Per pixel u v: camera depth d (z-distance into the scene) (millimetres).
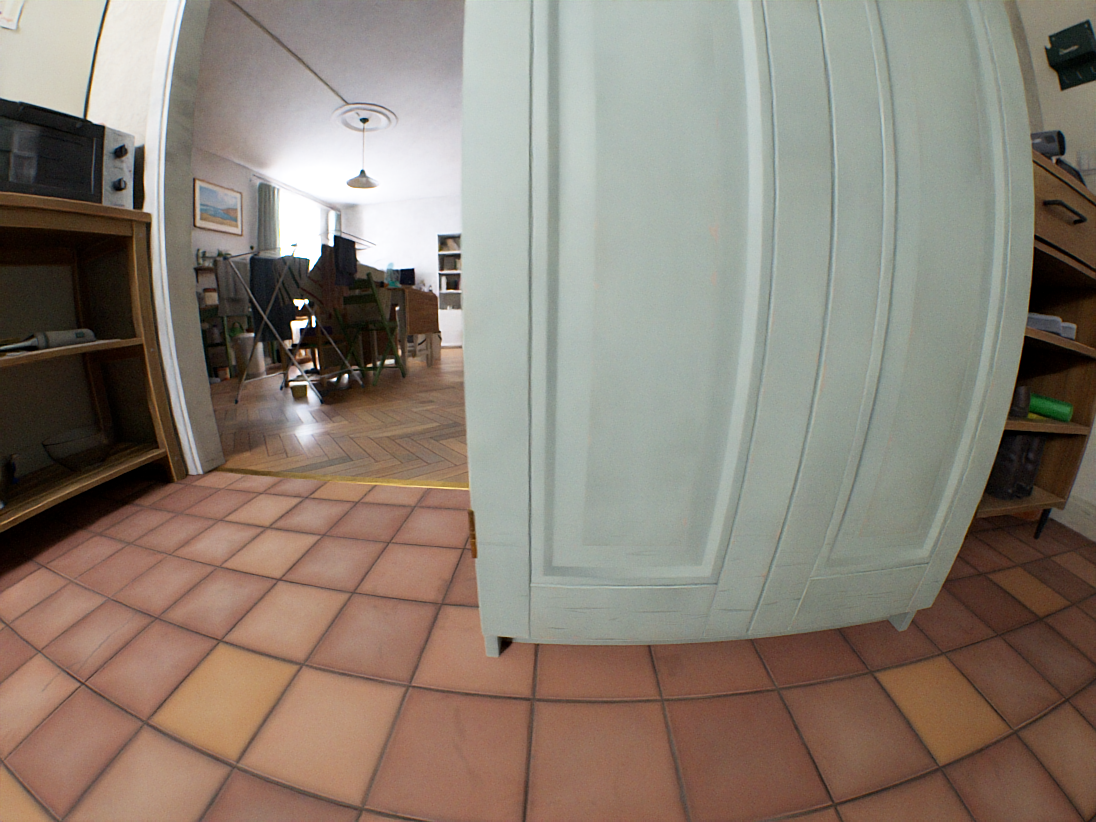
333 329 2913
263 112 2424
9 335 580
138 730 264
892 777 233
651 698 394
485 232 289
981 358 282
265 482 973
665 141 257
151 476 961
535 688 416
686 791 279
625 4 217
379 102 2657
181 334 890
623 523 367
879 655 393
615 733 352
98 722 249
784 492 342
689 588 385
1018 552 522
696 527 365
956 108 200
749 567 372
